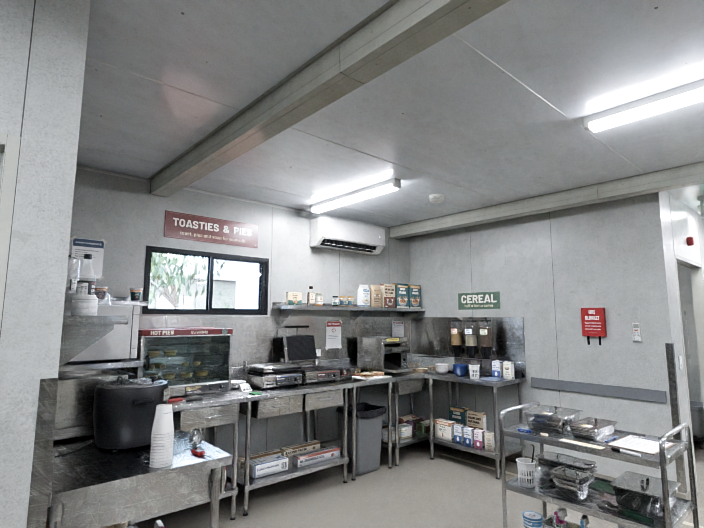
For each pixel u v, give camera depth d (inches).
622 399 155.04
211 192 163.03
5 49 57.79
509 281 191.02
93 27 71.09
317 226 187.70
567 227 174.53
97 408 80.12
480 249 203.19
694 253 181.91
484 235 202.27
